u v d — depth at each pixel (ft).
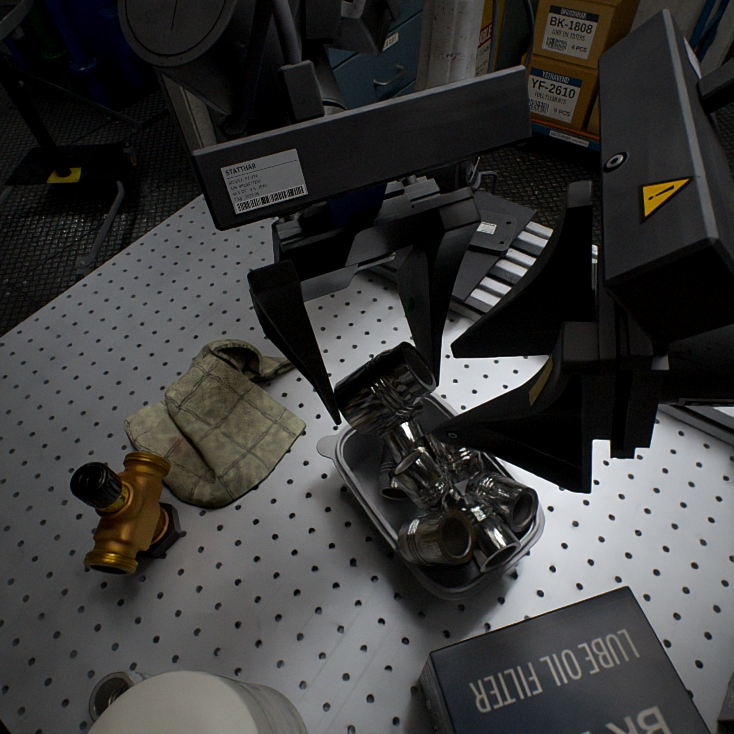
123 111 8.549
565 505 1.633
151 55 0.657
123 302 2.265
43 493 1.750
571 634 0.882
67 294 2.313
